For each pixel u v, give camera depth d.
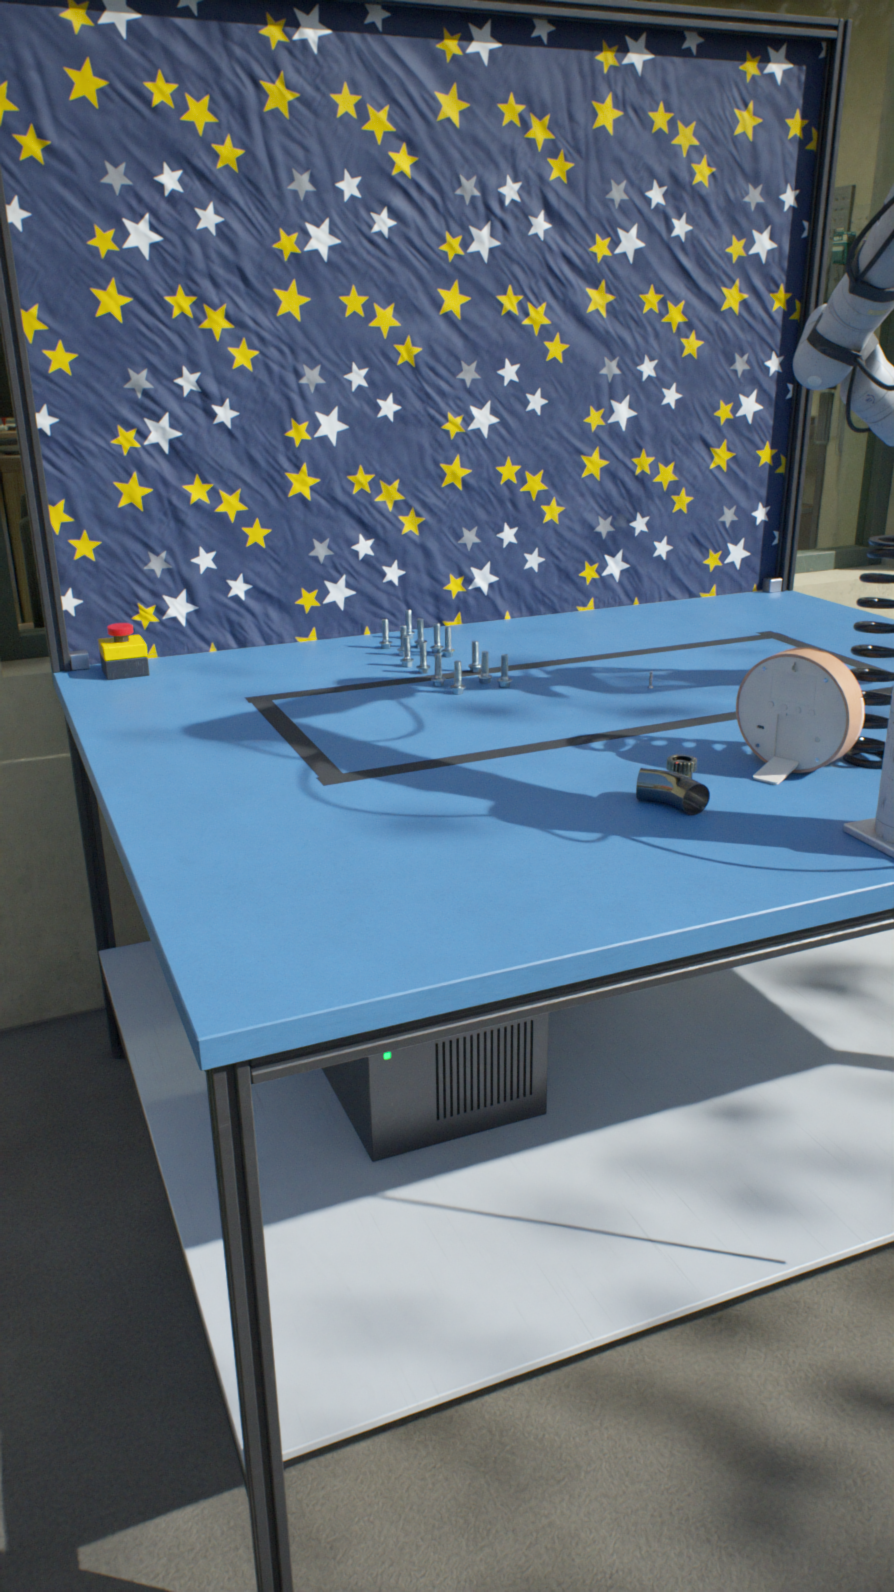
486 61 1.910
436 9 1.850
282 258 1.891
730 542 2.399
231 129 1.802
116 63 1.718
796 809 1.351
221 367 1.910
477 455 2.128
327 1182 1.538
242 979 1.013
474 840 1.282
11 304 1.748
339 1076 1.672
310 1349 1.288
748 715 1.480
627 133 2.037
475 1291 1.361
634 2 1.939
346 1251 1.423
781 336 2.284
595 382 2.168
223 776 1.479
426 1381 1.247
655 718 1.674
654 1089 1.715
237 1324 1.054
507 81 1.932
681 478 2.305
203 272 1.853
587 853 1.246
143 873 1.216
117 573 1.956
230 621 2.057
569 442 2.188
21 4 1.653
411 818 1.343
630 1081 1.734
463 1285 1.370
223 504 1.985
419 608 2.185
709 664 1.937
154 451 1.914
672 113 2.055
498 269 2.029
